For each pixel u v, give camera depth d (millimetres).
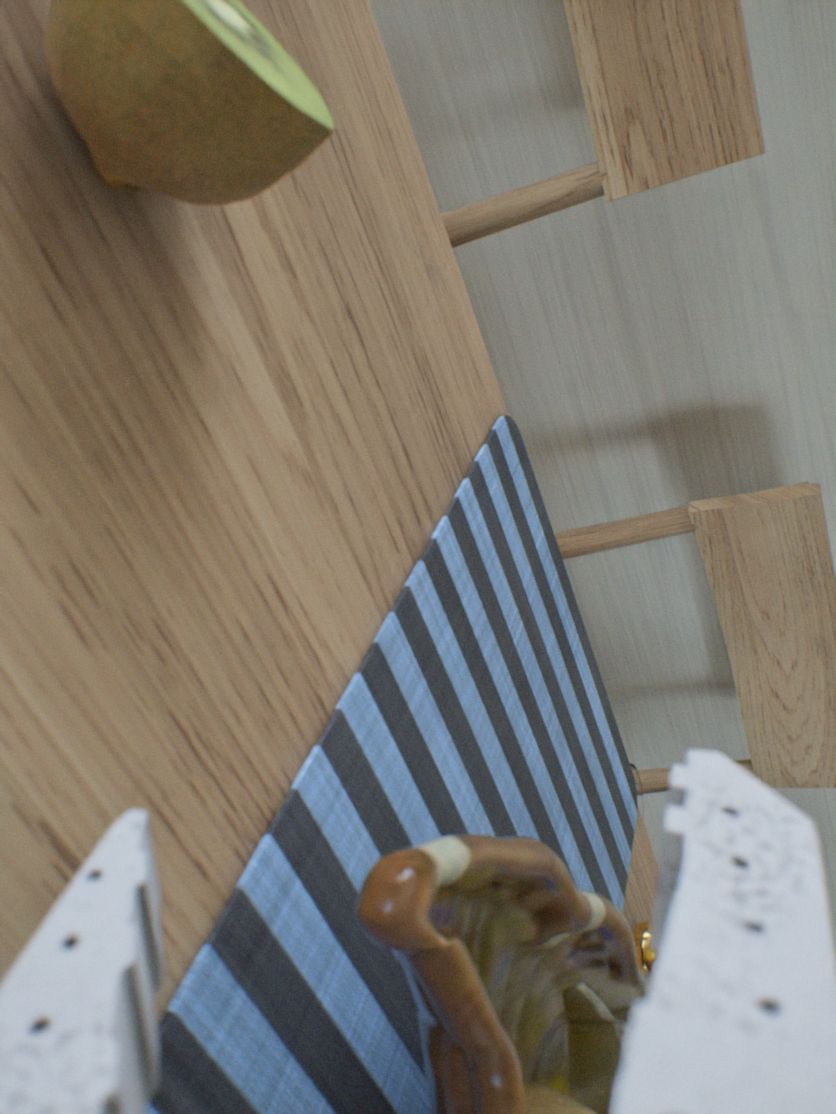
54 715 141
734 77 618
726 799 104
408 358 277
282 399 211
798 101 763
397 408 265
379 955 213
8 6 150
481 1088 169
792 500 799
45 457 146
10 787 132
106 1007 76
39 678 139
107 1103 68
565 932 218
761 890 88
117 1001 78
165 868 158
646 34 629
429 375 290
